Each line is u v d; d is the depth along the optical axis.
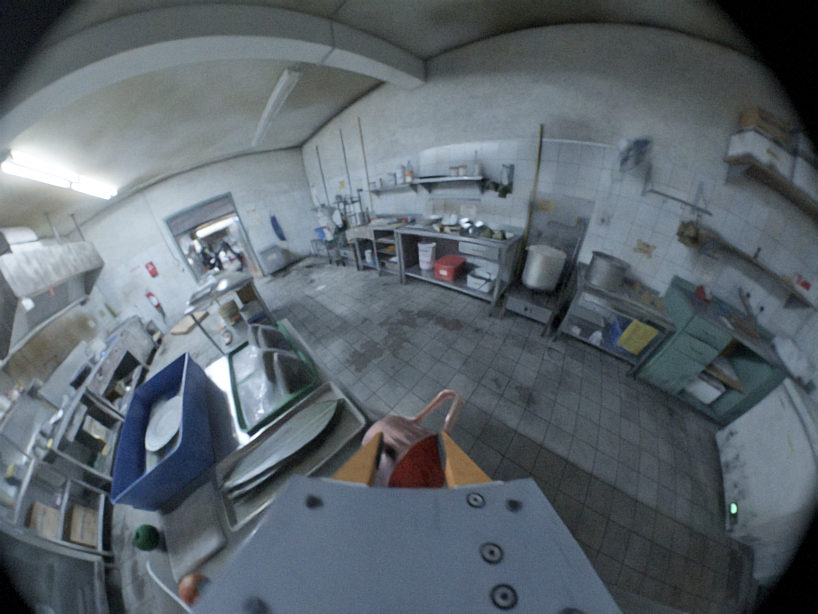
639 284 0.920
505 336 1.695
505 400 1.207
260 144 2.318
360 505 0.063
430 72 1.134
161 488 0.217
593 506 0.552
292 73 0.924
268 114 1.526
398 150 2.054
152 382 0.434
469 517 0.054
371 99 1.721
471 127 1.356
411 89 1.381
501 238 1.466
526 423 1.048
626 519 0.409
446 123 1.473
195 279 2.963
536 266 1.412
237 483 0.278
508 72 0.782
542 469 0.808
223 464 0.333
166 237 2.207
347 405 0.467
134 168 0.922
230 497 0.265
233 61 0.512
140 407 0.369
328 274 3.481
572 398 1.090
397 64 0.961
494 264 2.144
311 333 2.078
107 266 1.427
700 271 0.510
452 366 1.513
